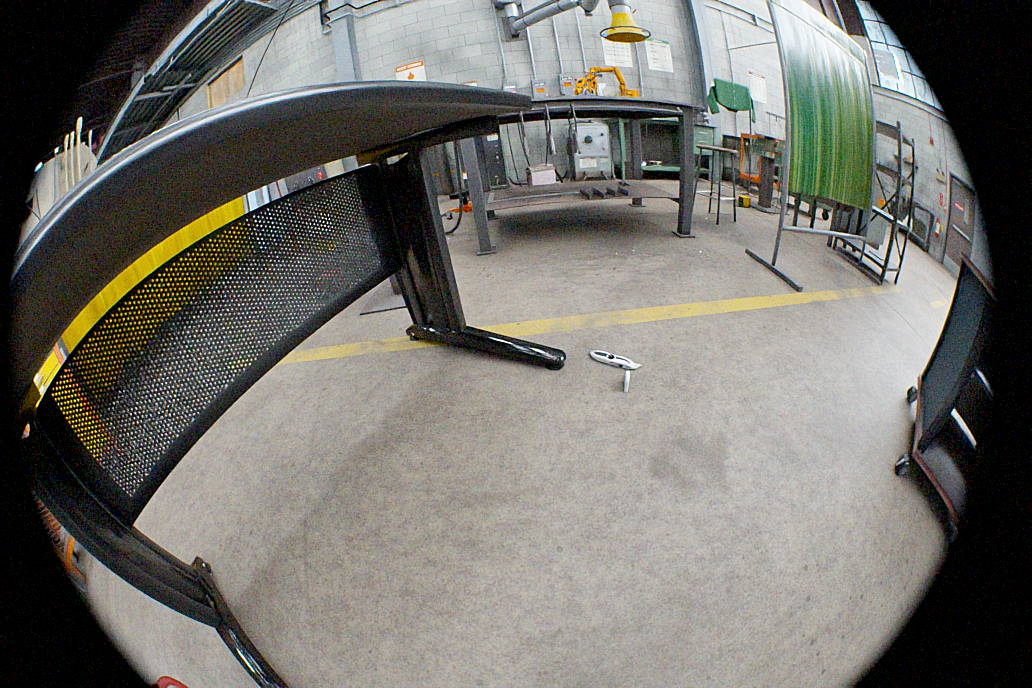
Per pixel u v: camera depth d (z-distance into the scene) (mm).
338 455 755
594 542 502
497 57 3096
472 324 1199
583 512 561
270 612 361
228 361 516
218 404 494
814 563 275
